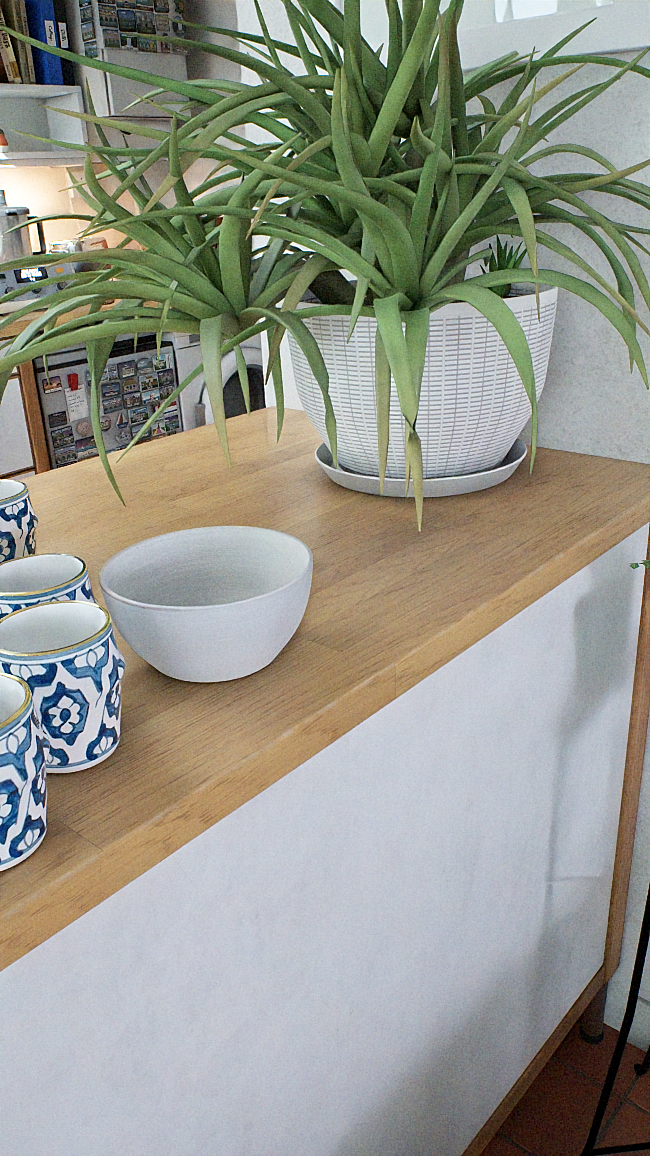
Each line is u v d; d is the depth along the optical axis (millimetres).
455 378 890
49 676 502
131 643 616
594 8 901
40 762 455
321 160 852
